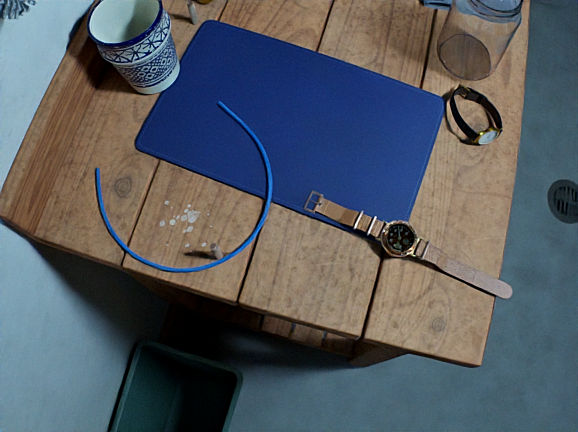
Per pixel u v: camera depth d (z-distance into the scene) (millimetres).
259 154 577
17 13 369
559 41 1645
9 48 451
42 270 628
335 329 525
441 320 525
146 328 1118
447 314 527
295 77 606
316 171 571
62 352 732
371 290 537
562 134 1535
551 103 1569
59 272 675
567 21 1674
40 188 543
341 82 604
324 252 548
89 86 589
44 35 502
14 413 614
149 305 1102
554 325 1357
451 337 519
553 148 1520
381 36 629
